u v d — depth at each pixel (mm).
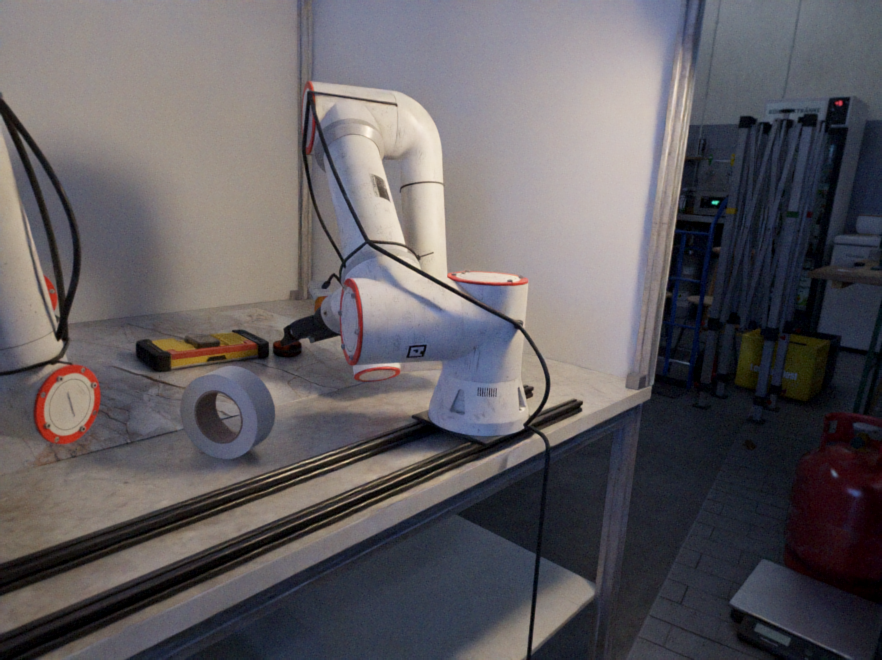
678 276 3581
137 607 532
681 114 1117
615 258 1268
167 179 1591
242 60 1679
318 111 1015
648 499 2289
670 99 1126
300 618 1233
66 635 493
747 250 3098
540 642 1205
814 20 5230
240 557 602
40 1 1332
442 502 821
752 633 1575
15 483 736
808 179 2980
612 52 1216
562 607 1307
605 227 1274
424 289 837
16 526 650
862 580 1765
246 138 1728
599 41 1230
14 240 564
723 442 2869
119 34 1452
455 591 1339
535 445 953
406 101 1079
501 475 917
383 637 1193
